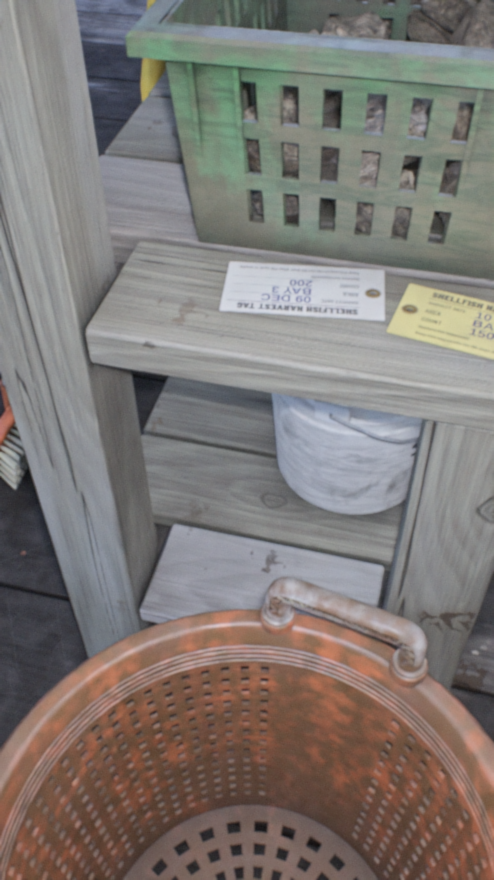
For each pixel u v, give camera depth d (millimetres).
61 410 739
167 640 748
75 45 568
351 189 658
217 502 1071
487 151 606
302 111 616
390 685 733
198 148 661
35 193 574
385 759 803
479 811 677
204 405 1194
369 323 655
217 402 1198
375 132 619
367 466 972
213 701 830
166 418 1177
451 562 753
